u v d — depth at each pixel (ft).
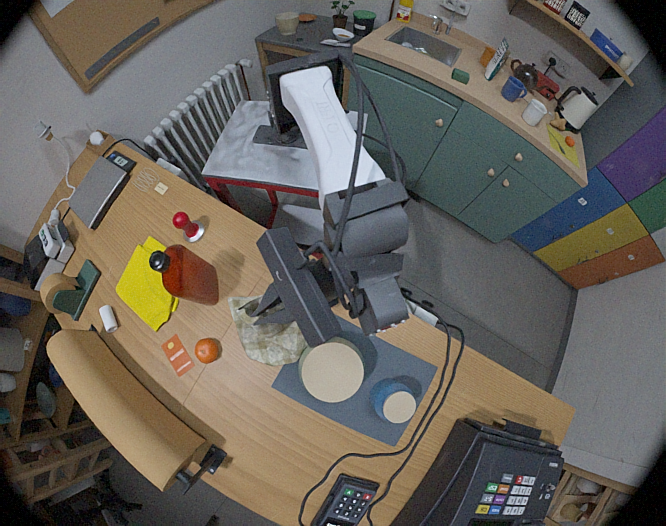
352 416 1.507
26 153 1.418
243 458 1.405
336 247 0.722
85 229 1.883
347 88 3.957
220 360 1.610
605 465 1.476
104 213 1.895
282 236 0.844
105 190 1.873
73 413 3.493
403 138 3.951
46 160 1.743
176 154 3.644
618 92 1.634
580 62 1.896
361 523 1.245
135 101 2.561
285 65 0.812
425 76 2.686
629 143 1.540
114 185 1.885
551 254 4.391
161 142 3.472
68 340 1.155
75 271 1.757
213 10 2.516
